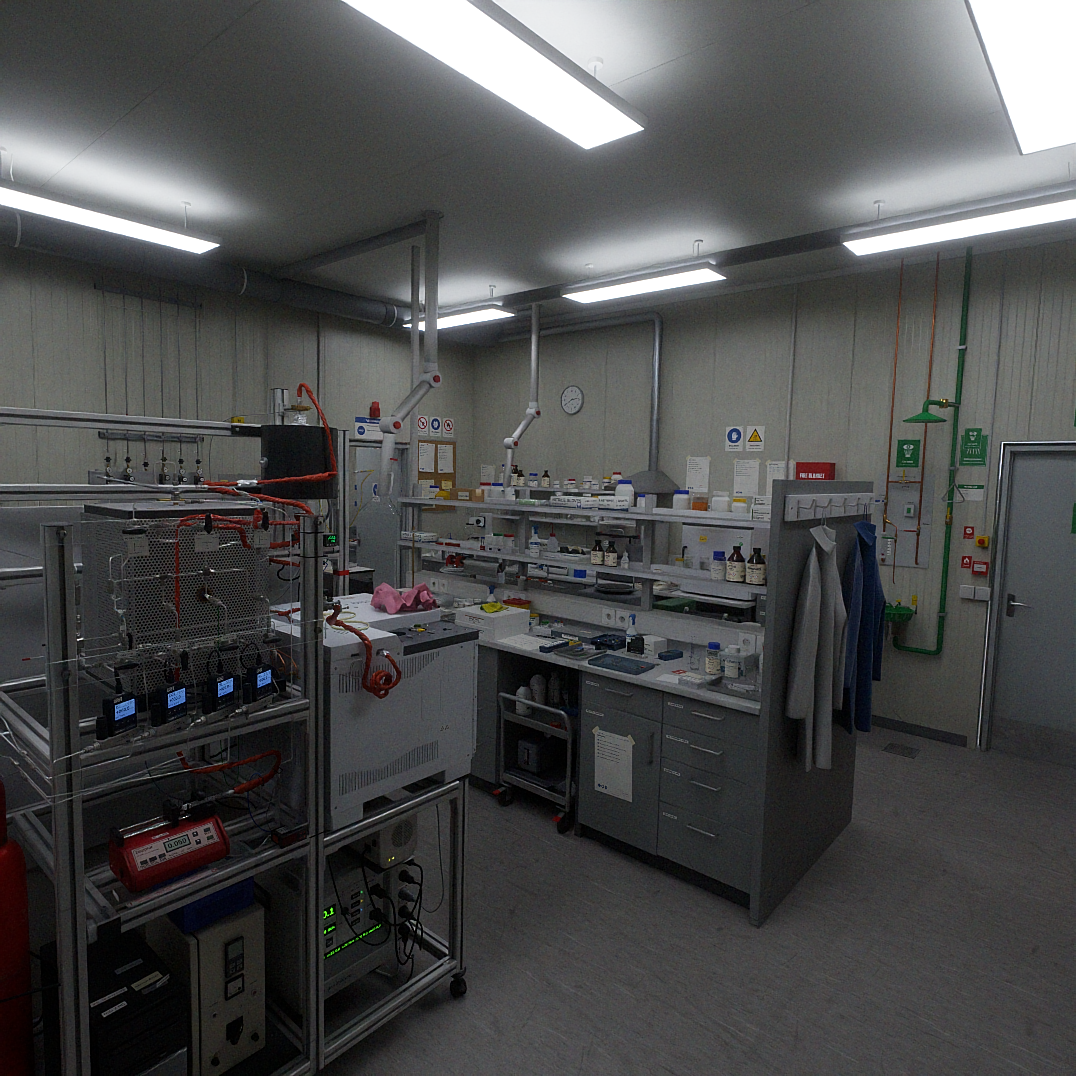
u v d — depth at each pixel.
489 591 4.345
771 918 2.866
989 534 4.627
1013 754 4.667
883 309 4.980
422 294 6.177
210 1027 1.869
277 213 4.283
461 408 7.617
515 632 3.857
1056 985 2.522
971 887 3.120
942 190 3.709
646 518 3.553
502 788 3.752
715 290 5.777
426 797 2.220
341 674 1.932
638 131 2.673
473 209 4.140
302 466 2.309
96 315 4.930
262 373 5.882
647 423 6.299
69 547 1.425
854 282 5.098
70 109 3.078
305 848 1.898
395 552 7.257
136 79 2.824
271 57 2.649
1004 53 2.140
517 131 3.179
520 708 3.718
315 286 5.707
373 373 6.721
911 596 4.953
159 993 1.657
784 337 5.452
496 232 4.528
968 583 4.720
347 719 1.979
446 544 4.622
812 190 3.749
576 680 4.018
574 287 5.092
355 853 2.309
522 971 2.527
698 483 5.996
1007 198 3.452
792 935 2.763
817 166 3.460
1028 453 4.514
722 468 5.846
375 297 6.326
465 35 2.115
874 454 5.067
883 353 4.994
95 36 2.545
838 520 3.173
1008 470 4.541
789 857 3.014
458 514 7.700
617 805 3.256
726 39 2.474
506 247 4.826
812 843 3.236
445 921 2.797
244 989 1.925
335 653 1.929
